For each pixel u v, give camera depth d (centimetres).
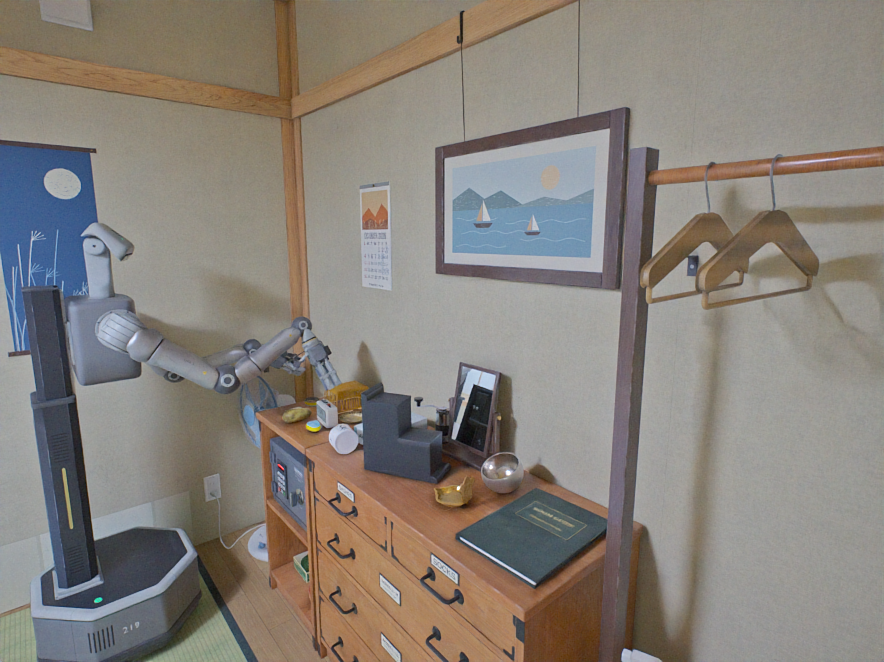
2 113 172.3
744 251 66.4
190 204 213.2
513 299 142.5
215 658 170.2
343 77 195.3
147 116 199.4
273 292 241.2
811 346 88.8
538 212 130.8
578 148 119.6
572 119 118.9
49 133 180.9
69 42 181.3
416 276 176.7
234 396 235.4
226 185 221.5
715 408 102.6
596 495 127.6
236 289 229.9
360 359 213.6
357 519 138.6
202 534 233.9
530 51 128.8
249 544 229.3
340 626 155.2
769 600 98.5
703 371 103.7
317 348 177.3
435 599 113.0
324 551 158.3
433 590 107.3
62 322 156.9
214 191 218.7
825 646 91.9
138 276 204.2
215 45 211.9
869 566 85.6
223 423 233.7
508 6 129.8
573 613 101.9
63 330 157.3
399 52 166.7
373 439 141.0
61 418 157.3
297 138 234.5
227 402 233.7
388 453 139.8
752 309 95.5
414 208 173.4
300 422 181.0
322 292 234.4
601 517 116.4
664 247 70.7
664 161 105.4
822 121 84.3
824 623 91.6
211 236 220.2
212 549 229.6
